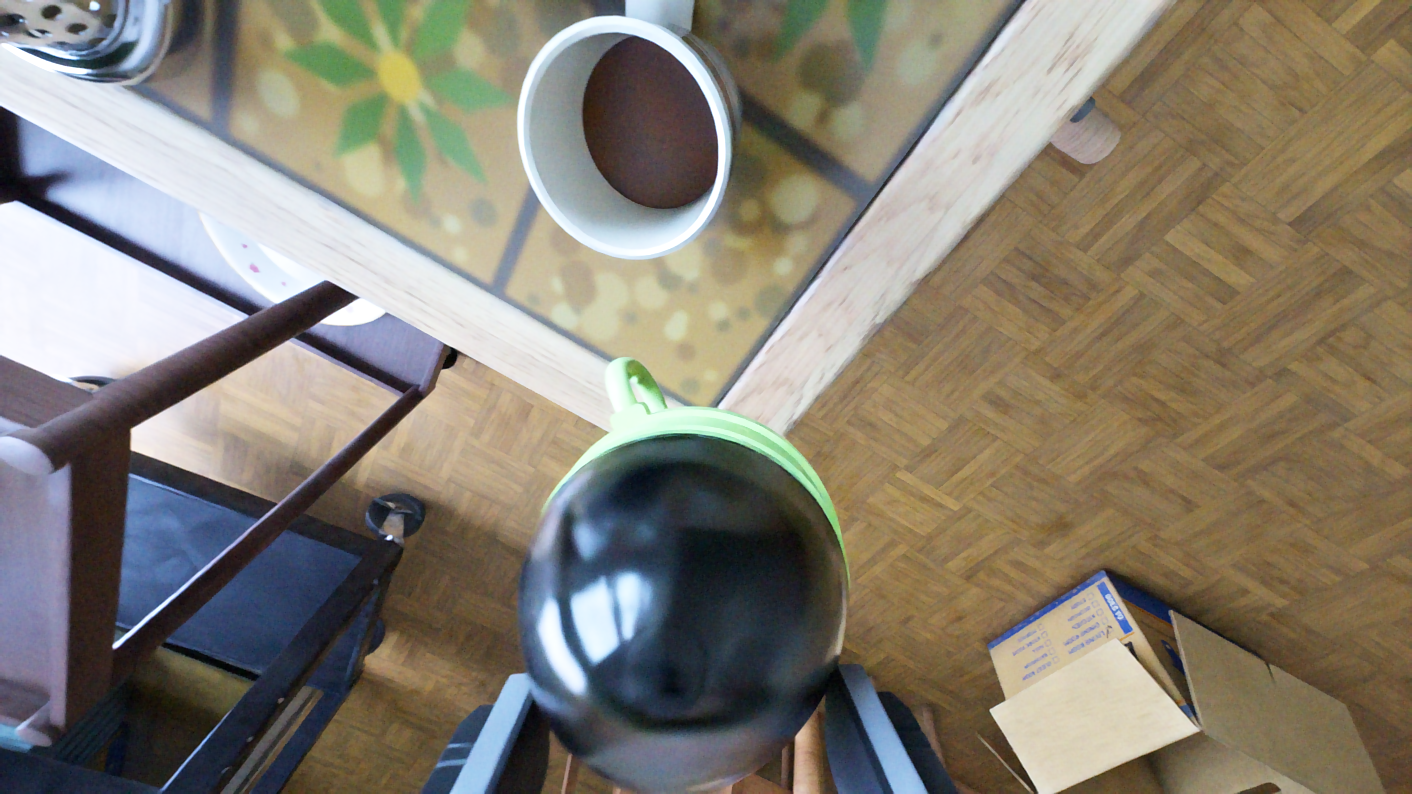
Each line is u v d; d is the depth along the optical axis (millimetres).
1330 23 772
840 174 306
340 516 1488
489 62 300
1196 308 965
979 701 1562
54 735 578
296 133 332
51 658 515
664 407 186
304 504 828
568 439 1269
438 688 1860
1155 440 1097
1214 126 837
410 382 1081
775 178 310
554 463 1311
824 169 305
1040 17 264
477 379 1213
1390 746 1437
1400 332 953
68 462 387
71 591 464
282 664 1055
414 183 337
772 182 312
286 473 1427
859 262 327
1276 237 900
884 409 1130
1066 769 1140
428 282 368
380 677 1861
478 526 1451
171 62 309
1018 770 1267
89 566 466
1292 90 809
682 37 214
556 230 341
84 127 346
